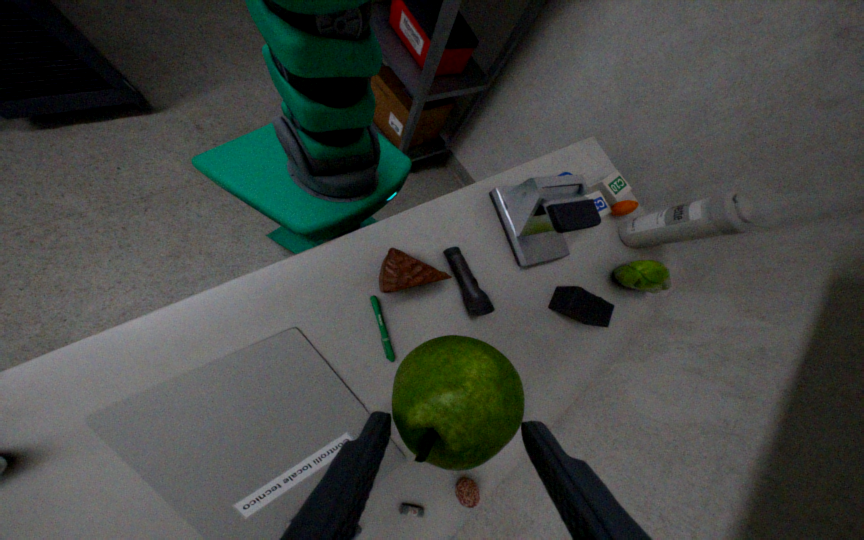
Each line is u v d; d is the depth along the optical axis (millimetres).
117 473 219
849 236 485
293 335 282
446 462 91
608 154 810
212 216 988
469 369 113
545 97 827
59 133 858
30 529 198
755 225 673
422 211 369
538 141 951
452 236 382
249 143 395
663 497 260
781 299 422
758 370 333
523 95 874
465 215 396
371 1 167
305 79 211
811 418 263
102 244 859
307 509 62
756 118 550
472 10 804
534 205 342
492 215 417
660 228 464
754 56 499
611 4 586
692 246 756
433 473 321
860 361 290
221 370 254
